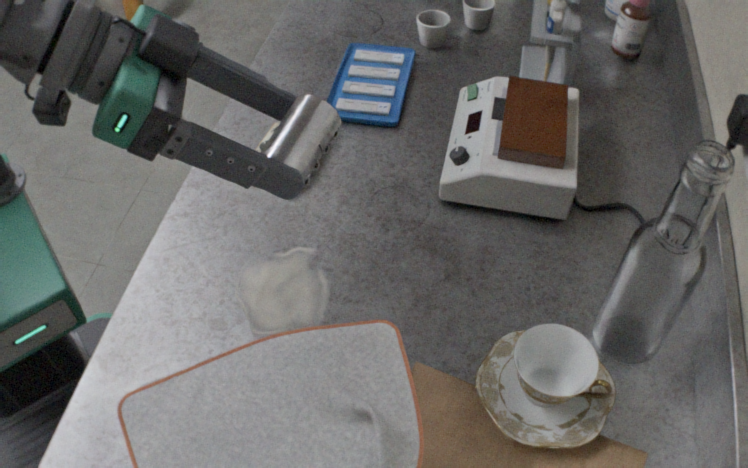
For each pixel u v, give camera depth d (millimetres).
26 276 796
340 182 814
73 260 1890
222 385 643
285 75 953
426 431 606
